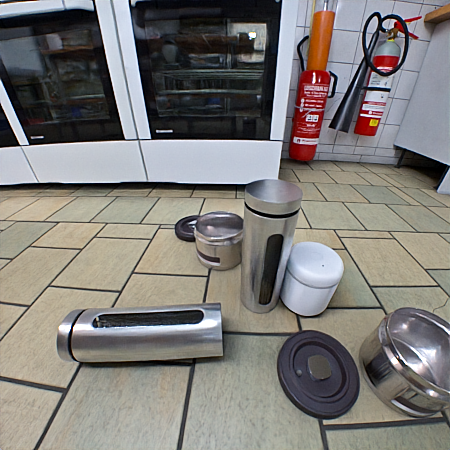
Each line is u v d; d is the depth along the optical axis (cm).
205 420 26.6
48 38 63.4
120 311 32.0
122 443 23.9
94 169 86.6
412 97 111.8
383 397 27.3
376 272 50.9
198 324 30.5
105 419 26.0
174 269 51.6
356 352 34.4
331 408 26.4
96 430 24.8
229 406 28.1
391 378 25.6
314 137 115.4
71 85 70.0
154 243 60.3
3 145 79.8
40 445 22.8
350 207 81.2
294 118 115.5
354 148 134.6
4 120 73.6
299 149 120.2
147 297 44.2
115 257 54.8
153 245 59.5
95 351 28.3
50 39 64.7
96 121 74.5
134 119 75.3
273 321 39.9
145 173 87.5
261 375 31.7
